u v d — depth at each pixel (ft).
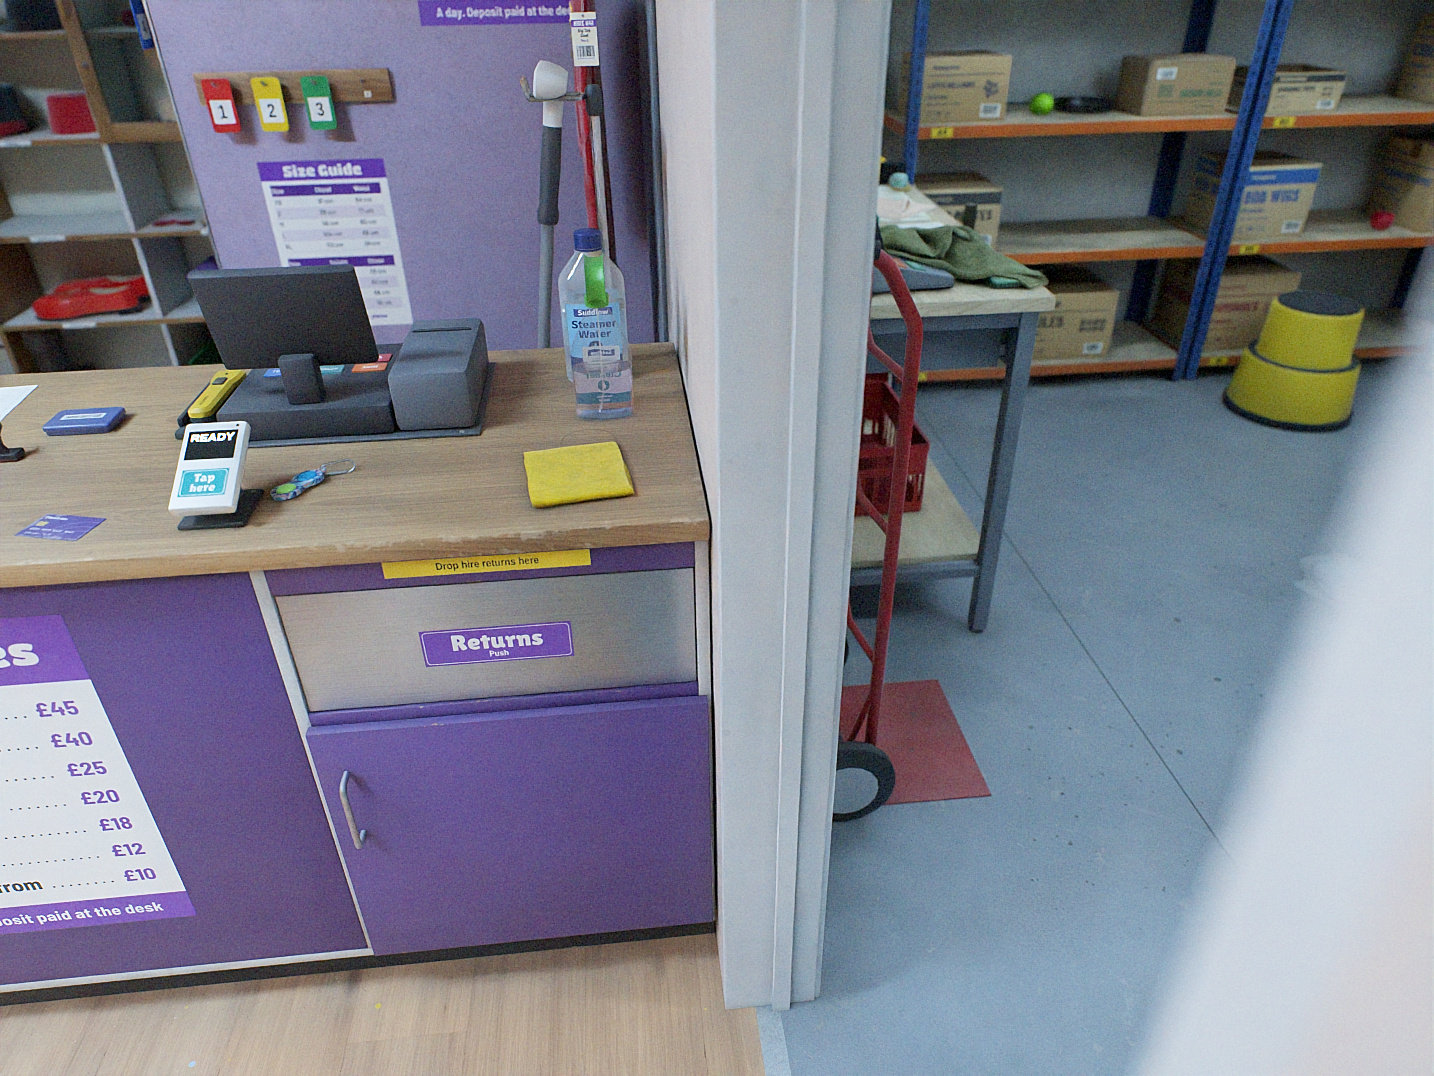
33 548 3.828
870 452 8.009
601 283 4.398
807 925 4.968
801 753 4.277
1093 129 10.830
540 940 5.544
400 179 7.878
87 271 11.833
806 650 4.022
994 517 7.500
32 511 4.080
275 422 4.551
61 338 11.476
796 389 3.360
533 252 8.296
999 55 10.587
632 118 7.829
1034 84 11.920
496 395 5.071
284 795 4.590
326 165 7.762
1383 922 0.436
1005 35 11.595
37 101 10.842
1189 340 12.314
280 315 4.355
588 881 5.042
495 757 4.527
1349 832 0.454
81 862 4.669
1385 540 0.420
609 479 4.176
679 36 4.019
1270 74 10.719
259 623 4.077
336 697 4.339
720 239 3.102
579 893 5.083
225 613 4.034
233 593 3.988
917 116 10.547
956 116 10.752
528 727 4.453
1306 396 11.118
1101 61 11.865
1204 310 12.119
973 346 6.997
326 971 5.482
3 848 4.570
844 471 3.596
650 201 7.193
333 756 4.417
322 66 7.400
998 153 12.305
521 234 8.207
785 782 4.356
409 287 8.336
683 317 4.943
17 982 5.062
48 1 9.784
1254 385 11.448
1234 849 0.545
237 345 4.439
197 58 7.284
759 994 5.232
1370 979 0.447
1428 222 11.946
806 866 4.729
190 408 4.678
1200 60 10.724
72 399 5.089
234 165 7.691
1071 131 10.815
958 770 6.742
